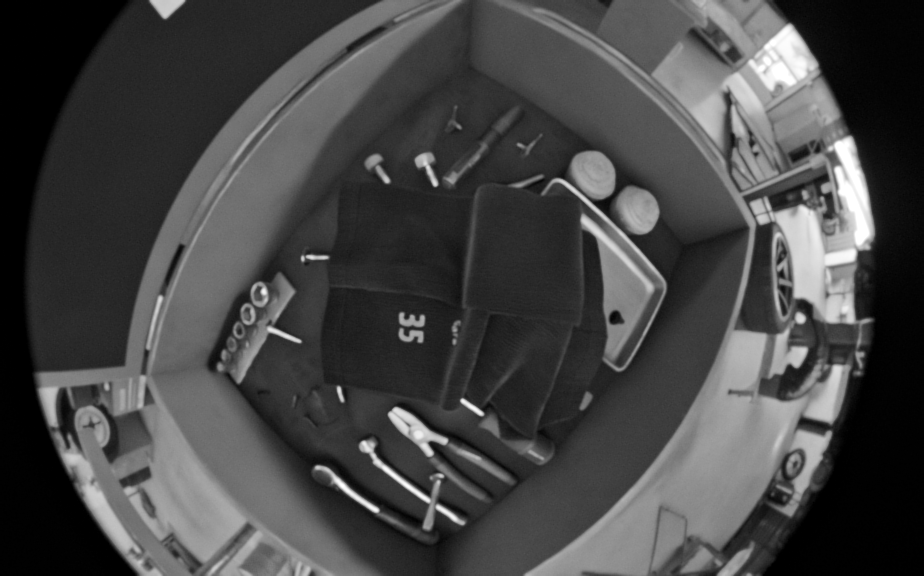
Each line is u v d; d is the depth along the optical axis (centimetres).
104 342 7.5
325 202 28.4
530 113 29.5
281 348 27.0
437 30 20.0
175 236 13.6
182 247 15.6
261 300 25.1
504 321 22.9
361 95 21.2
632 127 21.5
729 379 101.8
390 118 28.1
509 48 23.2
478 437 26.2
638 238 28.1
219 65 8.1
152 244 11.3
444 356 25.0
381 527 23.3
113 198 5.8
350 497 23.3
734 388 100.9
